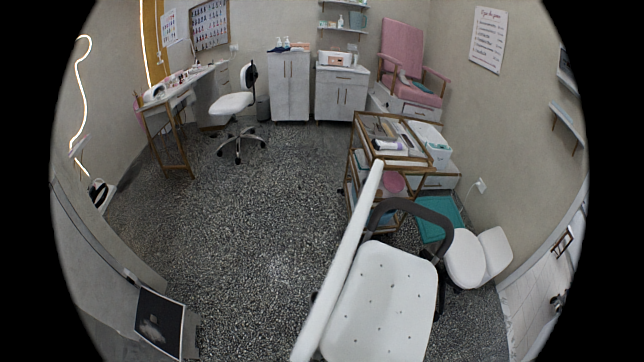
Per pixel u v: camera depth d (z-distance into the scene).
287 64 1.564
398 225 0.970
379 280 0.477
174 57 1.504
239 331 0.617
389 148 0.748
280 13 1.459
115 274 0.298
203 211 1.117
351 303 0.429
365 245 0.566
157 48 1.310
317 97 1.778
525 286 0.482
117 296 0.257
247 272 0.863
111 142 0.979
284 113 1.907
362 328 0.373
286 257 0.958
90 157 0.588
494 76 0.712
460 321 0.580
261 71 1.892
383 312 0.402
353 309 0.416
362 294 0.448
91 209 0.200
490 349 0.323
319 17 1.519
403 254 0.535
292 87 1.724
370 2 1.371
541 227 0.328
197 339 0.510
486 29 0.603
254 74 1.261
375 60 1.838
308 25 1.578
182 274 0.753
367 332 0.363
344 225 1.134
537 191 0.402
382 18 1.486
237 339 0.583
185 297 0.659
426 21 1.406
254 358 0.528
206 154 1.606
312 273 0.899
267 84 2.007
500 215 0.766
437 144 1.172
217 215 1.110
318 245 1.026
